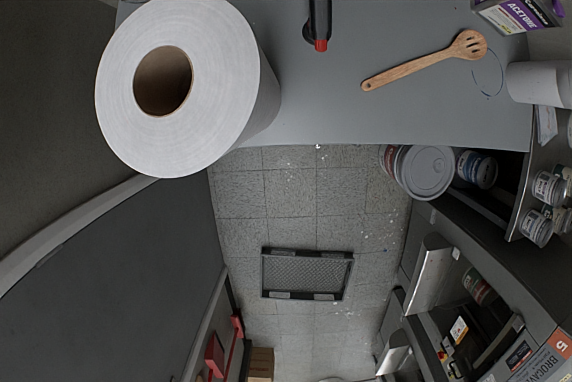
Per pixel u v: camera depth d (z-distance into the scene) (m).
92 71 0.386
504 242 0.658
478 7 0.231
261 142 0.353
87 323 0.332
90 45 0.350
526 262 0.507
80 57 0.329
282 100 0.332
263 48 0.305
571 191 0.372
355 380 2.196
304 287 1.580
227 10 0.100
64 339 0.240
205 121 0.122
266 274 1.541
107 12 0.365
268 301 1.634
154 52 0.109
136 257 0.602
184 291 0.893
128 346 0.452
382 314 1.706
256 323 1.734
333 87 0.324
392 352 1.158
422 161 0.909
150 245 0.691
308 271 1.524
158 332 0.628
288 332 1.773
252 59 0.110
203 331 0.976
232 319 1.396
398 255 1.491
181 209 0.956
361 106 0.333
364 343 1.860
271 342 1.835
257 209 1.376
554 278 0.371
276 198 1.351
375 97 0.327
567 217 0.410
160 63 0.127
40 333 0.180
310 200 1.354
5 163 0.170
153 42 0.104
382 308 1.678
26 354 0.115
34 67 0.198
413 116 0.335
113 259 0.492
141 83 0.121
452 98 0.320
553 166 0.467
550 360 0.184
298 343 1.836
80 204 0.387
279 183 1.321
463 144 0.347
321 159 1.273
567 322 0.197
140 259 0.622
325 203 1.359
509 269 0.510
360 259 1.496
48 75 0.246
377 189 1.328
